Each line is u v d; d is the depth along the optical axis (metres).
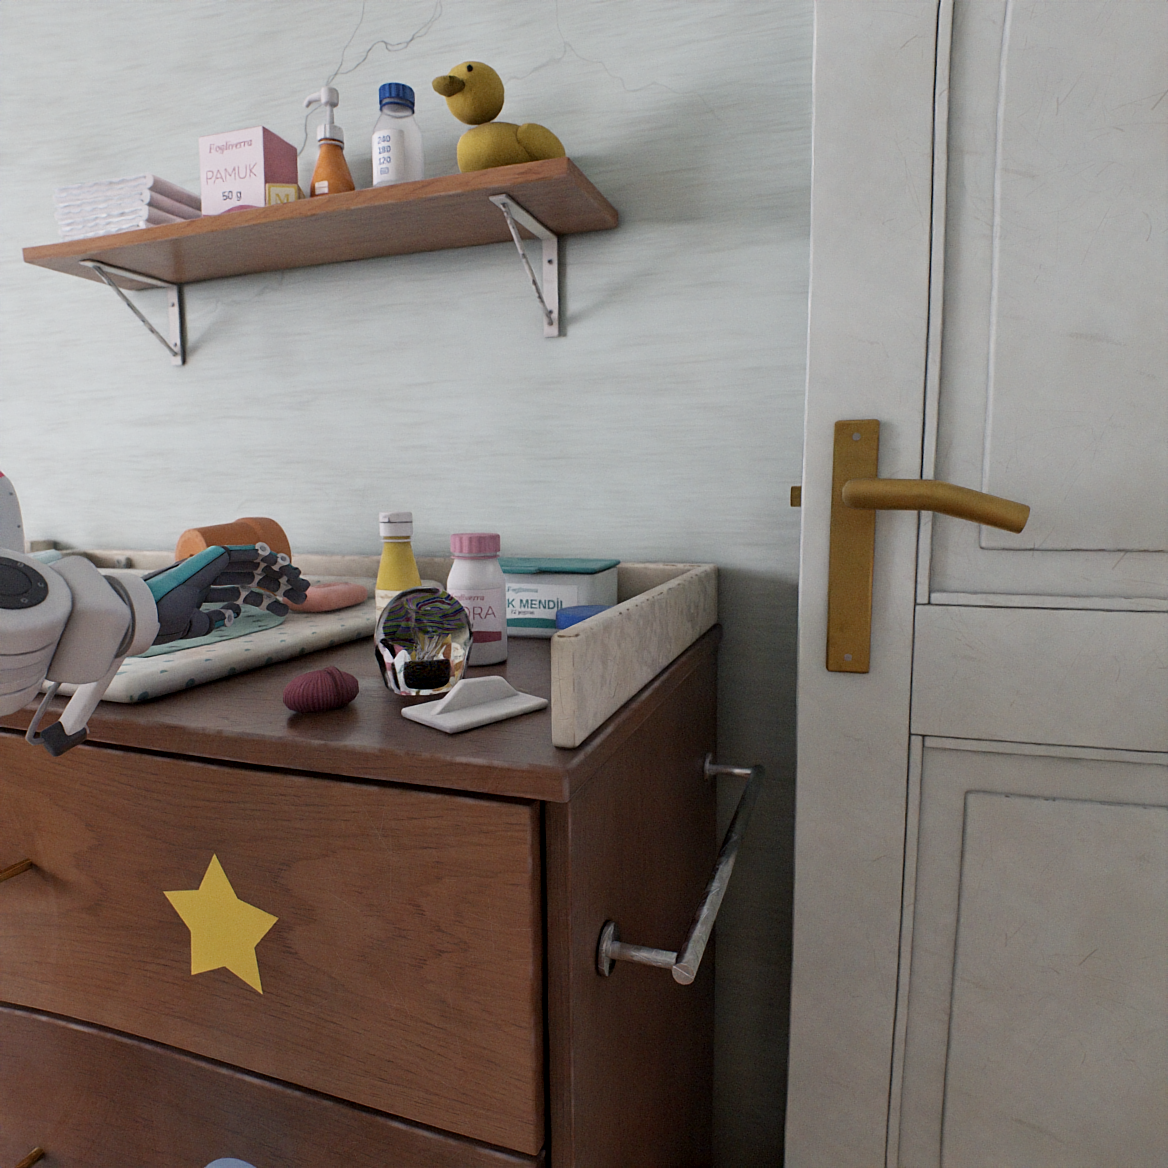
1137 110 0.606
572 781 0.463
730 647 0.964
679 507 0.963
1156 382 0.623
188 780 0.559
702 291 0.923
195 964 0.581
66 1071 0.646
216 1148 0.599
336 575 1.113
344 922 0.528
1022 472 0.660
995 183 0.642
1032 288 0.641
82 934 0.620
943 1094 0.749
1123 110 0.608
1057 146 0.623
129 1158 0.631
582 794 0.499
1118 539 0.645
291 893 0.540
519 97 0.967
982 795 0.702
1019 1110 0.725
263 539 0.972
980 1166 0.742
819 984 0.765
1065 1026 0.704
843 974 0.757
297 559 1.132
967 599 0.684
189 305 1.173
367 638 0.875
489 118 0.850
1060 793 0.686
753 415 0.921
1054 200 0.628
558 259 0.976
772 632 0.944
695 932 0.557
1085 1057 0.702
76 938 0.623
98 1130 0.640
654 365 0.952
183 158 1.145
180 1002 0.592
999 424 0.661
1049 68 0.619
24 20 1.204
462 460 1.054
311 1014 0.548
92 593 0.368
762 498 0.929
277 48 1.071
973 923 0.717
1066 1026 0.703
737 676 0.965
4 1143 0.674
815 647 0.726
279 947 0.550
